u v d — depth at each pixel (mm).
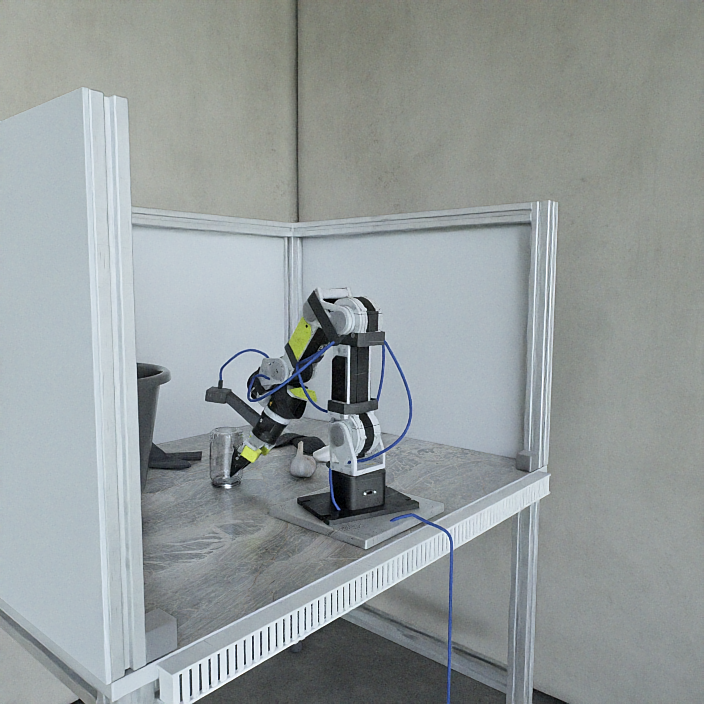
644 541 1556
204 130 1910
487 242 1488
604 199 1553
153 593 831
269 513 1112
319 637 2066
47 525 704
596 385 1601
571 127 1591
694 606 1495
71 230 613
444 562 1942
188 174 1878
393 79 1922
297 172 2220
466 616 1906
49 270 651
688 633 1508
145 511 1131
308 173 2176
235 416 1794
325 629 2115
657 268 1488
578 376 1629
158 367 1238
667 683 1548
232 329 1764
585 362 1615
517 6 1655
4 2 1463
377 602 2129
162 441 1620
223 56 1944
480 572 1863
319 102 2119
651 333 1508
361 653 1978
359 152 2027
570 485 1666
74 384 634
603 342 1582
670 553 1520
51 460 684
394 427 1713
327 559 936
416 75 1869
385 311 1702
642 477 1547
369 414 1106
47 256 652
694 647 1502
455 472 1372
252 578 875
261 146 2085
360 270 1748
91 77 1632
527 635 1444
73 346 629
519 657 1456
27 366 706
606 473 1603
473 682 1835
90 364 609
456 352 1567
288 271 1887
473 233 1510
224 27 1939
